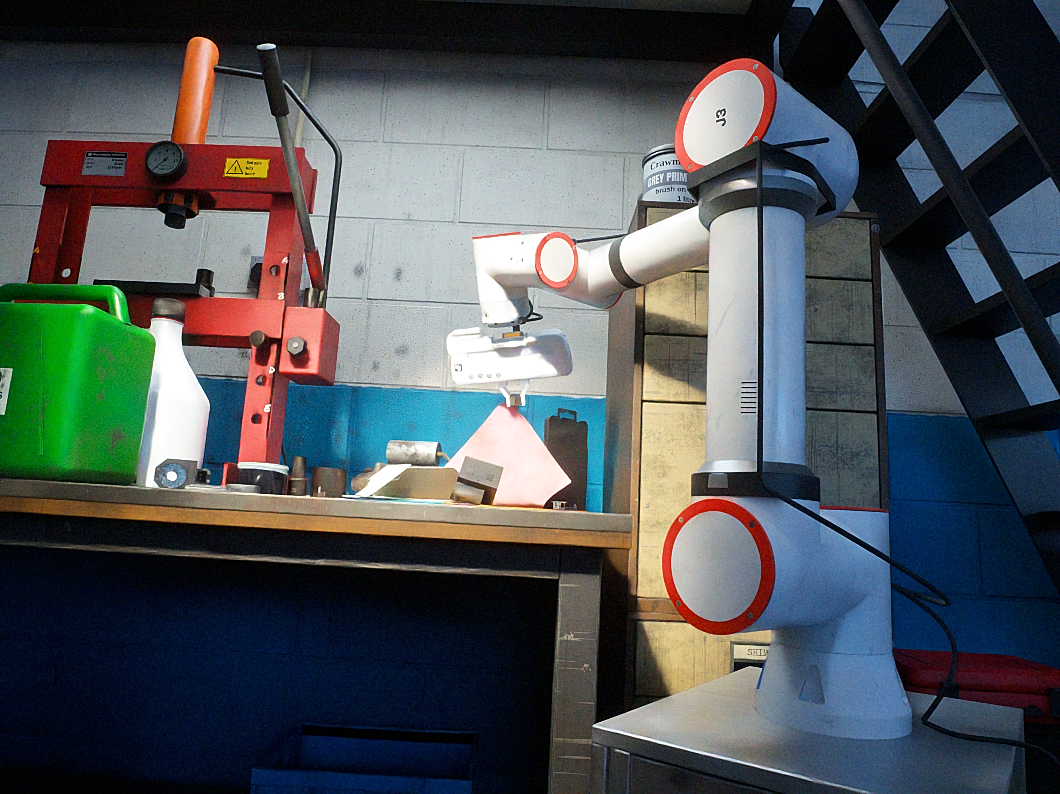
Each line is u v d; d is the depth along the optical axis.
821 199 0.717
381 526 0.792
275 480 1.059
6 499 0.801
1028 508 1.595
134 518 0.796
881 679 0.647
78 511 0.798
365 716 1.633
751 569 0.572
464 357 1.140
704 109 0.688
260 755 1.622
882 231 1.716
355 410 1.764
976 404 1.639
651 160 1.258
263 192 1.302
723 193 0.657
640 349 1.134
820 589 0.603
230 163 1.309
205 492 0.800
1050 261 1.816
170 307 1.131
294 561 0.816
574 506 1.084
